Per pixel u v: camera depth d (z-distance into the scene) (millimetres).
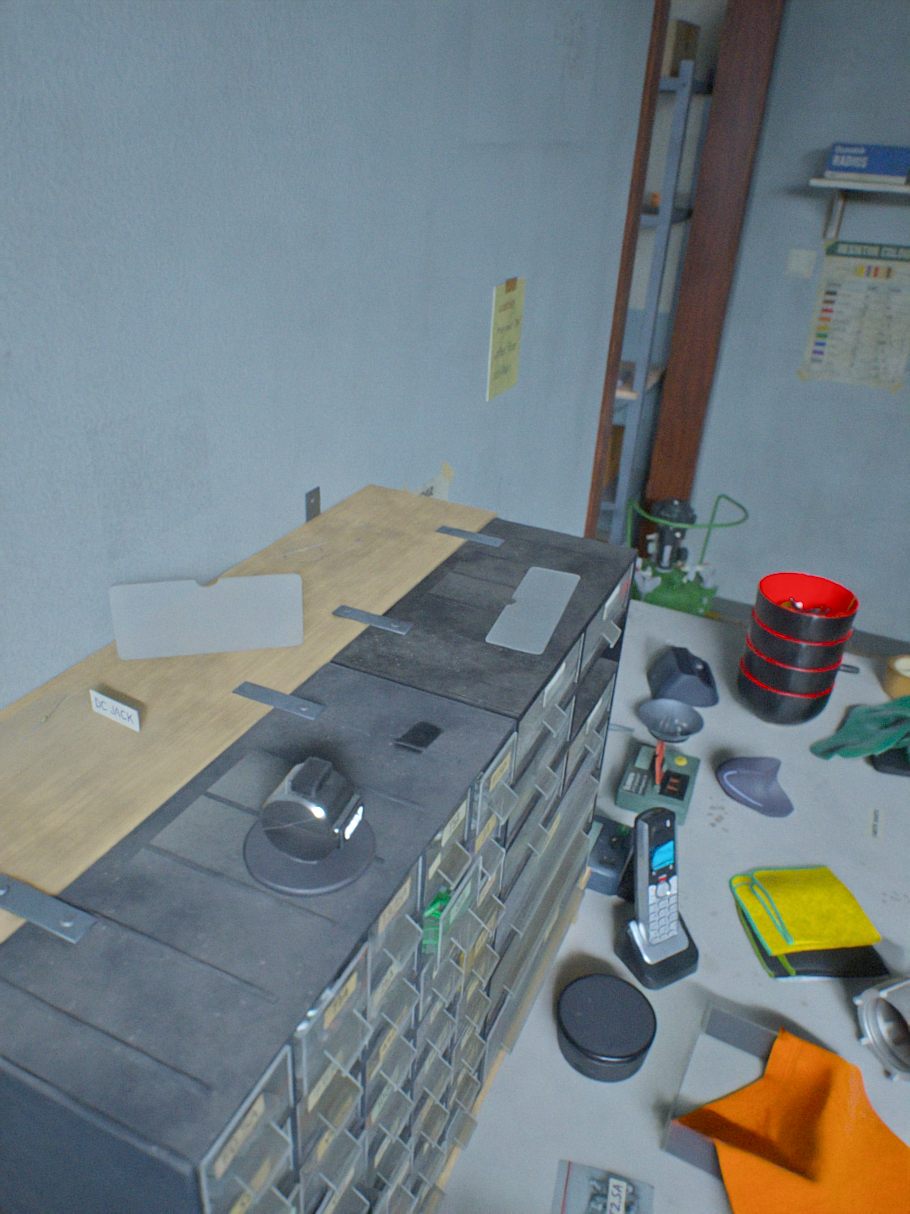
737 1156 835
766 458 3169
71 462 610
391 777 565
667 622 1825
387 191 887
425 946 574
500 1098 928
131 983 425
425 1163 723
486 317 1182
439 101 935
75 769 556
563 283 1423
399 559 835
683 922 1093
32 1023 404
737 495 3266
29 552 597
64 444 601
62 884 476
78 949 440
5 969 428
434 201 978
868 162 2512
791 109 2716
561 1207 838
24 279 542
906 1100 950
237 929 456
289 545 849
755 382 3080
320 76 749
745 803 1339
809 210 2805
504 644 713
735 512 3294
